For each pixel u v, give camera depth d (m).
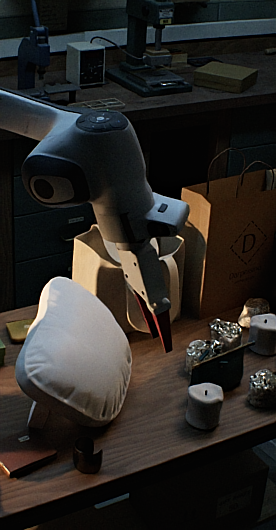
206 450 1.690
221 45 3.947
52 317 1.714
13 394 1.807
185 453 1.667
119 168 1.152
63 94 3.285
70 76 3.375
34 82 3.168
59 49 3.528
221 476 2.169
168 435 1.713
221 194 2.118
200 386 1.751
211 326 1.973
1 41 3.381
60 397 1.618
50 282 1.807
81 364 1.662
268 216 2.086
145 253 1.229
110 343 1.752
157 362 1.938
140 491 2.237
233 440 1.720
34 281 3.308
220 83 3.424
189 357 1.890
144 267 1.238
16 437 1.655
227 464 2.211
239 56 3.954
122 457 1.648
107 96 3.285
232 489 2.175
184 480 2.151
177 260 2.023
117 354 1.754
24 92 3.062
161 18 3.231
